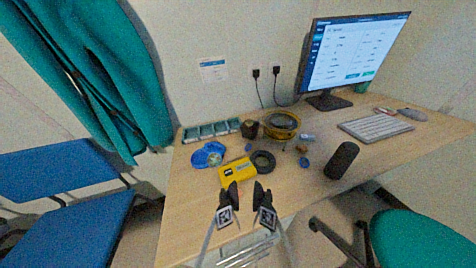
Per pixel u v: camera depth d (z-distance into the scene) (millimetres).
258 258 581
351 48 575
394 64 740
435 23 586
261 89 718
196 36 490
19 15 249
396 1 668
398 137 505
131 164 525
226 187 371
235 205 156
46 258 491
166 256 273
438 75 611
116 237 548
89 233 547
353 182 373
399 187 853
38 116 478
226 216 139
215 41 518
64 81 316
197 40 498
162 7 418
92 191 757
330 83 665
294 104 785
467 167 596
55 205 732
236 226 307
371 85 865
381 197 968
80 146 513
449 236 422
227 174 385
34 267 473
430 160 697
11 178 501
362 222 797
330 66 604
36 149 482
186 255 272
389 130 515
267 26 546
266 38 572
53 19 279
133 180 809
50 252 504
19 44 256
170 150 764
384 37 583
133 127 480
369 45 588
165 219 329
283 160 453
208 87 617
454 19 542
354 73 665
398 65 726
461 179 619
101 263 474
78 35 315
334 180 382
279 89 758
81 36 317
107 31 368
